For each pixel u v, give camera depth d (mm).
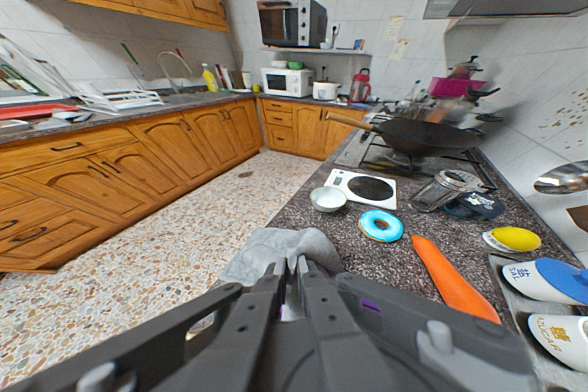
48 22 862
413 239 311
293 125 1810
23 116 756
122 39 1099
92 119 829
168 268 1000
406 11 1139
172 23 1279
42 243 851
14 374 650
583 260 272
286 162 2122
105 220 1043
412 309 51
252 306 51
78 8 918
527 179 421
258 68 1837
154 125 1059
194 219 1311
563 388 180
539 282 228
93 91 945
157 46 1261
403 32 1223
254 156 2215
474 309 203
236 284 74
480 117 554
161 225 1250
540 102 492
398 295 60
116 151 946
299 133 1878
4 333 742
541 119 463
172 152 1224
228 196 1548
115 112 937
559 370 191
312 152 2058
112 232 1155
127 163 1017
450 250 315
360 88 1402
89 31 955
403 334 52
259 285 72
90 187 918
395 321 54
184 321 50
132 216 1172
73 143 796
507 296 252
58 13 875
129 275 959
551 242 305
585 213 252
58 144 759
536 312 237
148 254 1065
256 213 1392
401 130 641
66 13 894
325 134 1751
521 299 250
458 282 230
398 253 305
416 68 1358
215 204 1455
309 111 1603
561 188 300
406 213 391
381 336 58
